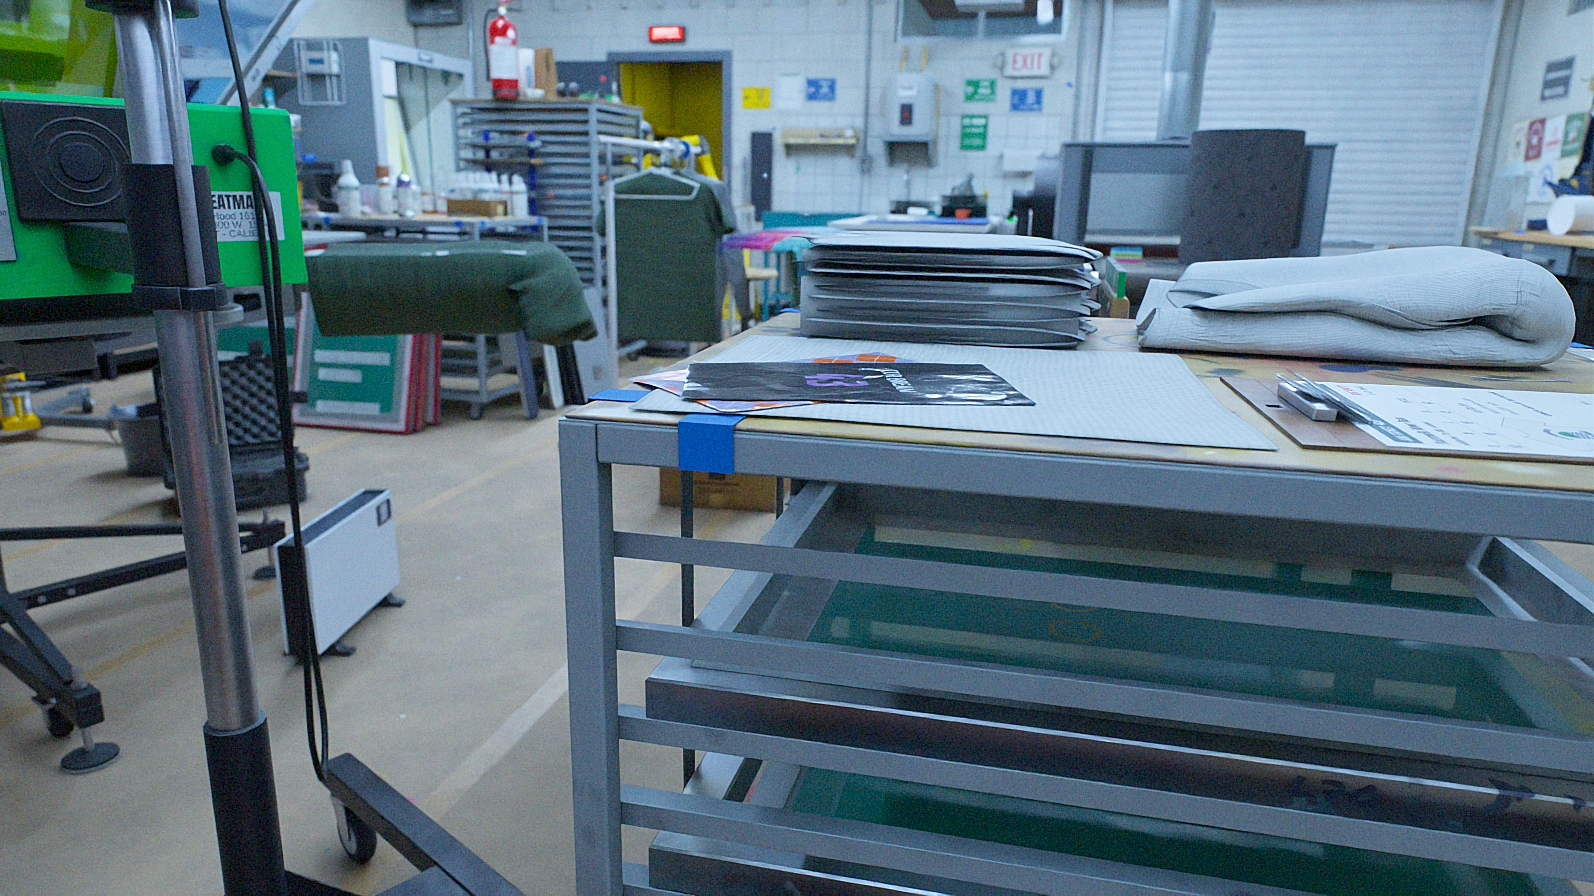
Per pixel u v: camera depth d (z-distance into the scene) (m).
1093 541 1.173
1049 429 0.642
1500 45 7.064
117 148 1.179
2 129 1.110
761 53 8.228
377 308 2.275
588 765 0.727
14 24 1.631
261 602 2.683
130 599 2.689
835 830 0.758
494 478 3.831
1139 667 0.867
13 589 2.741
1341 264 1.050
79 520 3.292
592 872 0.748
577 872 0.751
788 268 8.582
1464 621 0.593
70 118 1.141
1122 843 0.861
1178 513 1.174
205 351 0.986
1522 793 0.630
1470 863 0.624
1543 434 0.642
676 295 4.573
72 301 1.449
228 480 1.058
